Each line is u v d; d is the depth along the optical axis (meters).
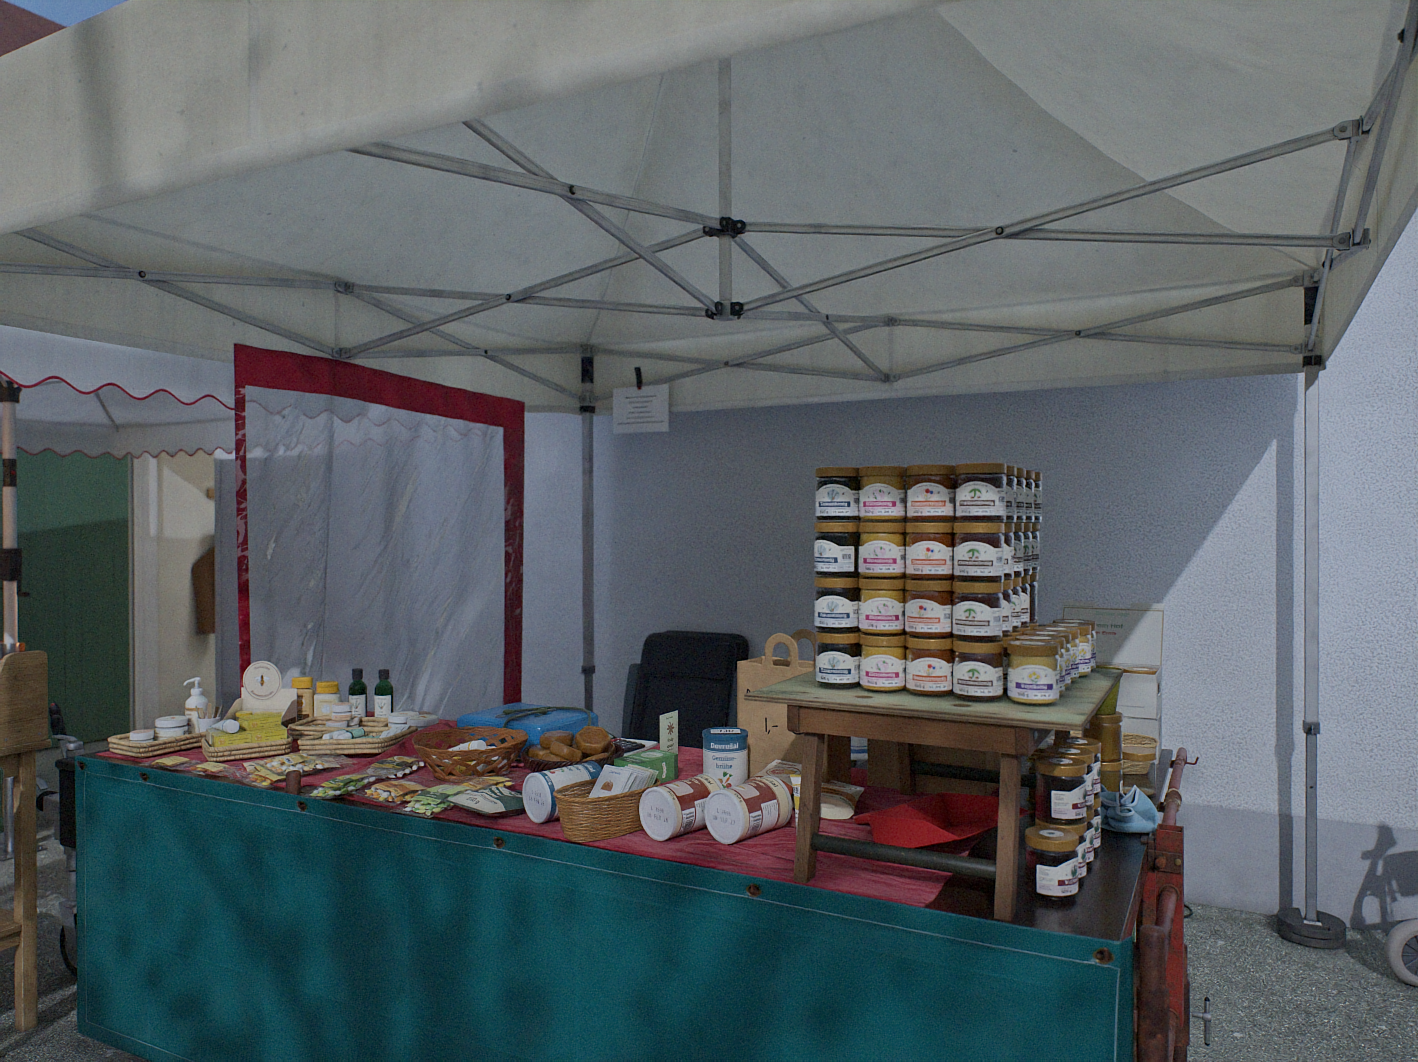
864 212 3.619
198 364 3.405
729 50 1.075
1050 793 1.664
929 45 3.002
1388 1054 2.633
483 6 1.232
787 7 1.043
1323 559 3.496
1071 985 1.441
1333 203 2.612
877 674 1.734
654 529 4.757
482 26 1.232
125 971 2.477
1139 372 3.632
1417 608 3.371
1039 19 2.478
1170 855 1.840
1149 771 2.409
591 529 4.714
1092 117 2.770
